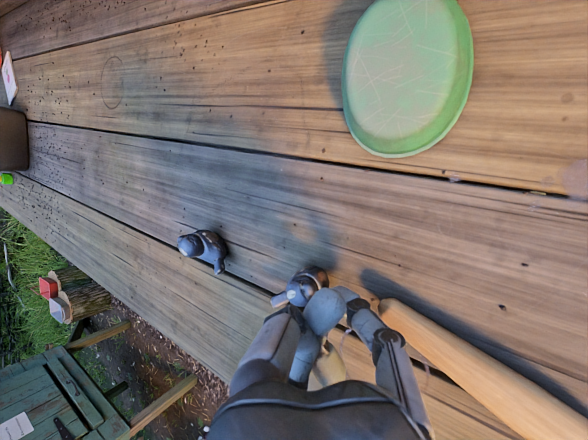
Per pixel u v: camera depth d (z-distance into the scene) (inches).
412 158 7.41
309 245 9.41
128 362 87.72
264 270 10.61
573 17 5.52
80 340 73.02
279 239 10.09
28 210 26.36
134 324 83.18
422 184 7.33
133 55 14.25
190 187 12.62
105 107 16.32
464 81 6.13
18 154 23.97
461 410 7.25
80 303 82.88
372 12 6.22
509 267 6.45
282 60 9.36
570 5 5.53
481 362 6.13
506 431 6.73
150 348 79.20
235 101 10.68
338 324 9.36
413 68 6.11
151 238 14.91
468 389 6.20
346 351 8.97
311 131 9.00
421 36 5.86
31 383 56.96
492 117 6.39
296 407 2.92
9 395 53.57
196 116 11.98
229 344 12.07
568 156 5.74
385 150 7.38
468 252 6.88
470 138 6.66
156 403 58.83
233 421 2.80
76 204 19.88
